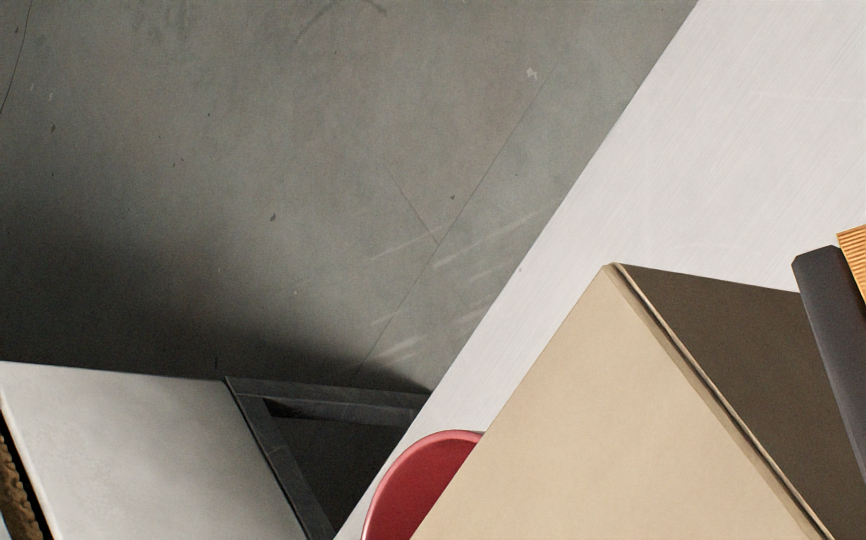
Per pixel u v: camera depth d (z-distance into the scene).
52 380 1.531
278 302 2.063
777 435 0.310
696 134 0.588
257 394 1.668
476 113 1.841
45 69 2.560
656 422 0.319
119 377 1.582
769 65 0.568
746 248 0.566
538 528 0.338
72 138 2.476
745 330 0.339
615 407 0.326
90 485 1.448
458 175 1.851
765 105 0.568
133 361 2.286
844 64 0.546
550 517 0.336
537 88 1.776
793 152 0.557
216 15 2.236
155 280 2.269
